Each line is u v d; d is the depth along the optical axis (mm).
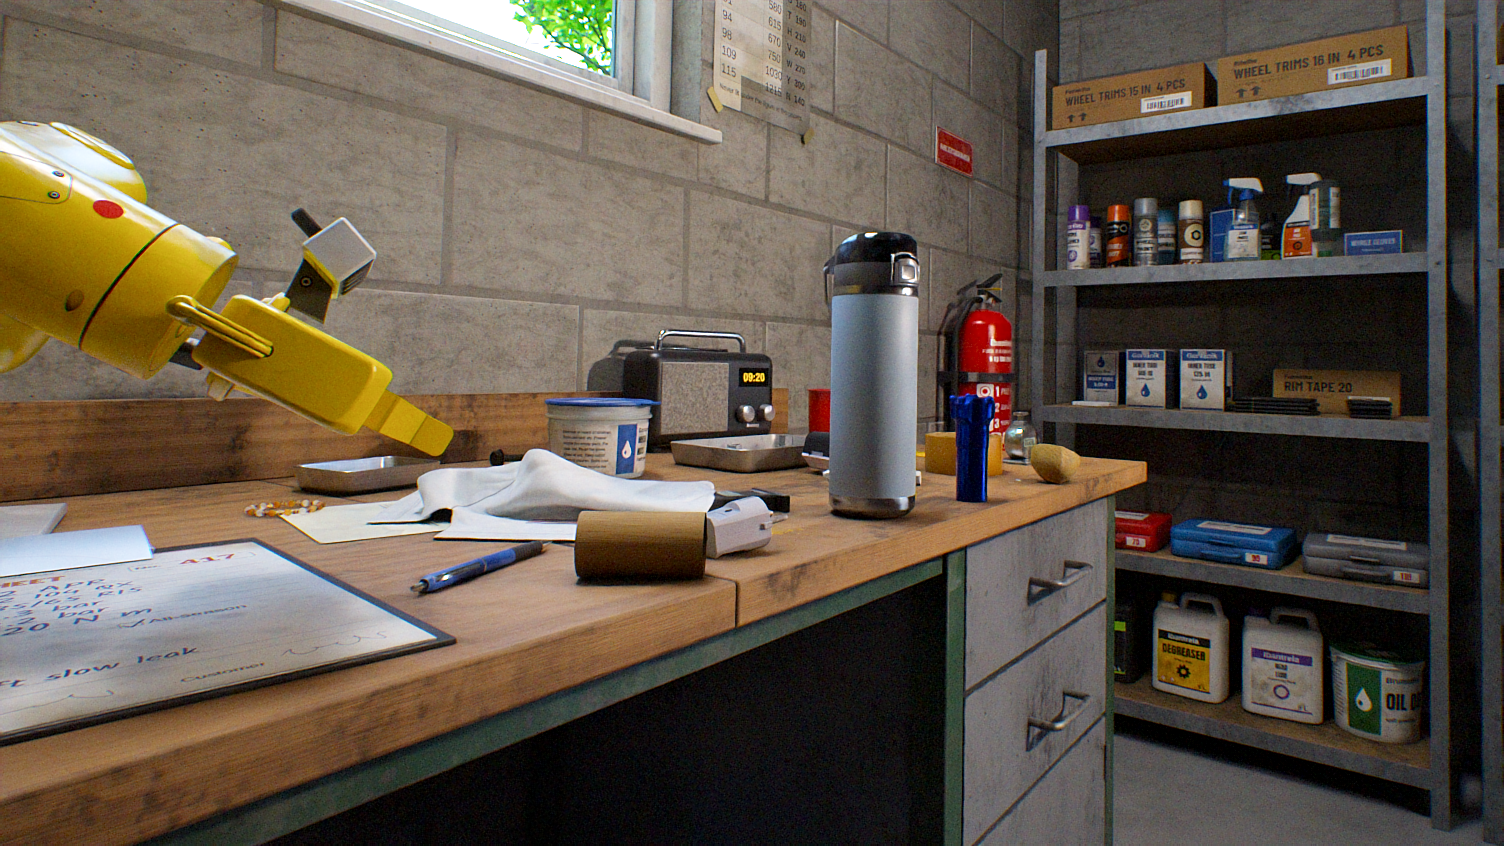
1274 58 2248
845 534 700
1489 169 1975
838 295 790
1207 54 2736
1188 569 2319
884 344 768
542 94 1272
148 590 481
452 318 1153
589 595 504
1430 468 2018
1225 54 2707
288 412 966
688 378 1332
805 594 601
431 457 1104
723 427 1382
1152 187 2820
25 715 313
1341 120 2375
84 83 839
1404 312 2409
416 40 1082
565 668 435
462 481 752
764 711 1006
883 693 915
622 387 1395
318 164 1016
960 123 2394
